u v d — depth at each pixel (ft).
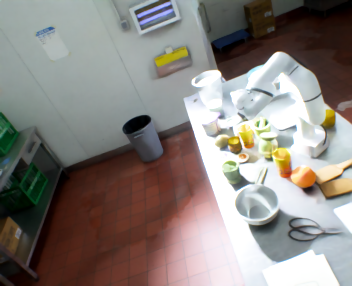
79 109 10.939
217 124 5.977
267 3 16.482
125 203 9.651
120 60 10.159
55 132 11.322
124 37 9.771
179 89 11.033
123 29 9.492
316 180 4.269
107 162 12.075
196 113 7.089
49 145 11.595
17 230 9.035
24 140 9.973
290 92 6.269
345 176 4.201
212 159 5.488
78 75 10.251
